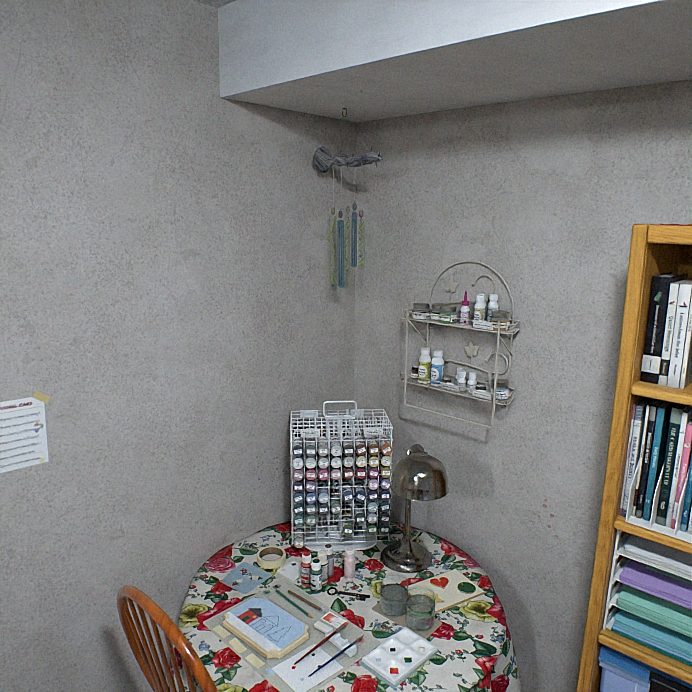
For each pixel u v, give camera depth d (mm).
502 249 1794
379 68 1351
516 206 1741
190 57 1593
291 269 1989
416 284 2039
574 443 1726
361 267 2202
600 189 1566
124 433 1622
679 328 1239
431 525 2155
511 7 1055
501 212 1777
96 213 1471
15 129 1301
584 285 1636
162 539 1766
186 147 1628
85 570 1592
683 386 1252
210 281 1756
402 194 2021
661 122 1436
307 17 1403
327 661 1426
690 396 1201
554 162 1641
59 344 1452
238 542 1983
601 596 1389
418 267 2022
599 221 1581
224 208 1753
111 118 1460
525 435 1835
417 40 1203
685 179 1420
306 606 1652
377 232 2123
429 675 1396
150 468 1700
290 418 1958
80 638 1609
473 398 1948
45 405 1448
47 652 1541
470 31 1119
